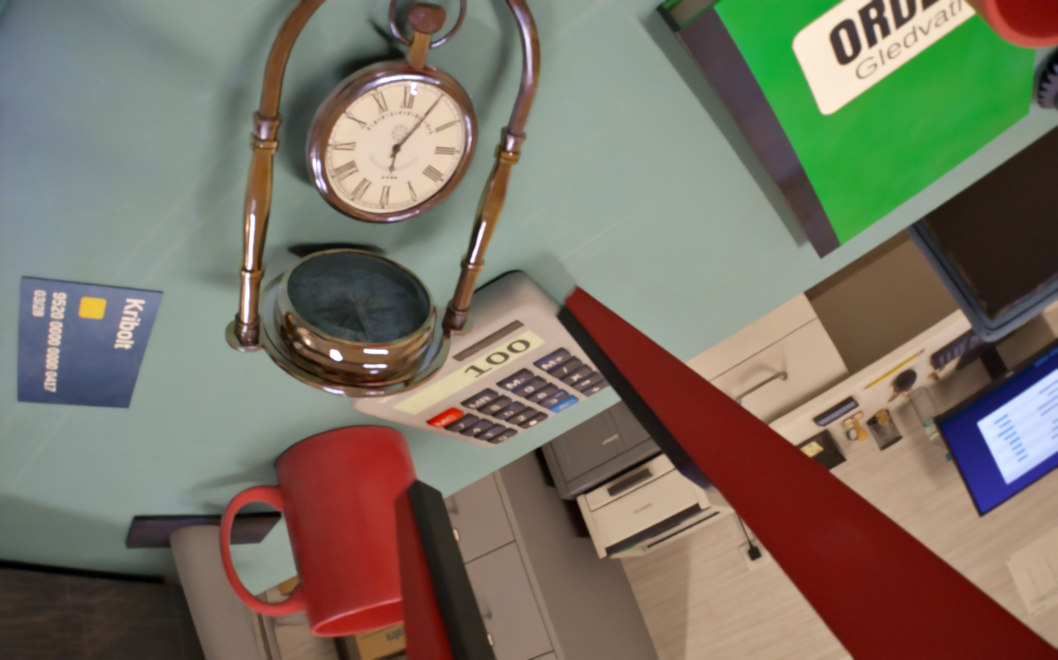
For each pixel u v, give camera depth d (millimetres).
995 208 889
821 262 393
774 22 196
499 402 355
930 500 1822
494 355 309
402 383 208
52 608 373
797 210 301
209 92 168
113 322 226
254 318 198
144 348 245
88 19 134
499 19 182
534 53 182
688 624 2109
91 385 251
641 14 196
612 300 344
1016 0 109
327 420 349
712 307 392
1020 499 1667
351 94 164
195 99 168
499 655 1755
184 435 312
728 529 2136
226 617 381
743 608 2033
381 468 356
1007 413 1598
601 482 2017
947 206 926
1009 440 1578
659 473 1912
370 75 165
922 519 1820
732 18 190
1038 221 850
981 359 1742
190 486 362
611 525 1946
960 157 312
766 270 376
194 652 457
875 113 255
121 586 435
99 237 192
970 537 1722
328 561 325
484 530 1889
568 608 1819
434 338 228
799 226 345
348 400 338
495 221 215
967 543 1722
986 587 1650
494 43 189
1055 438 1514
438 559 74
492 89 204
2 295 192
